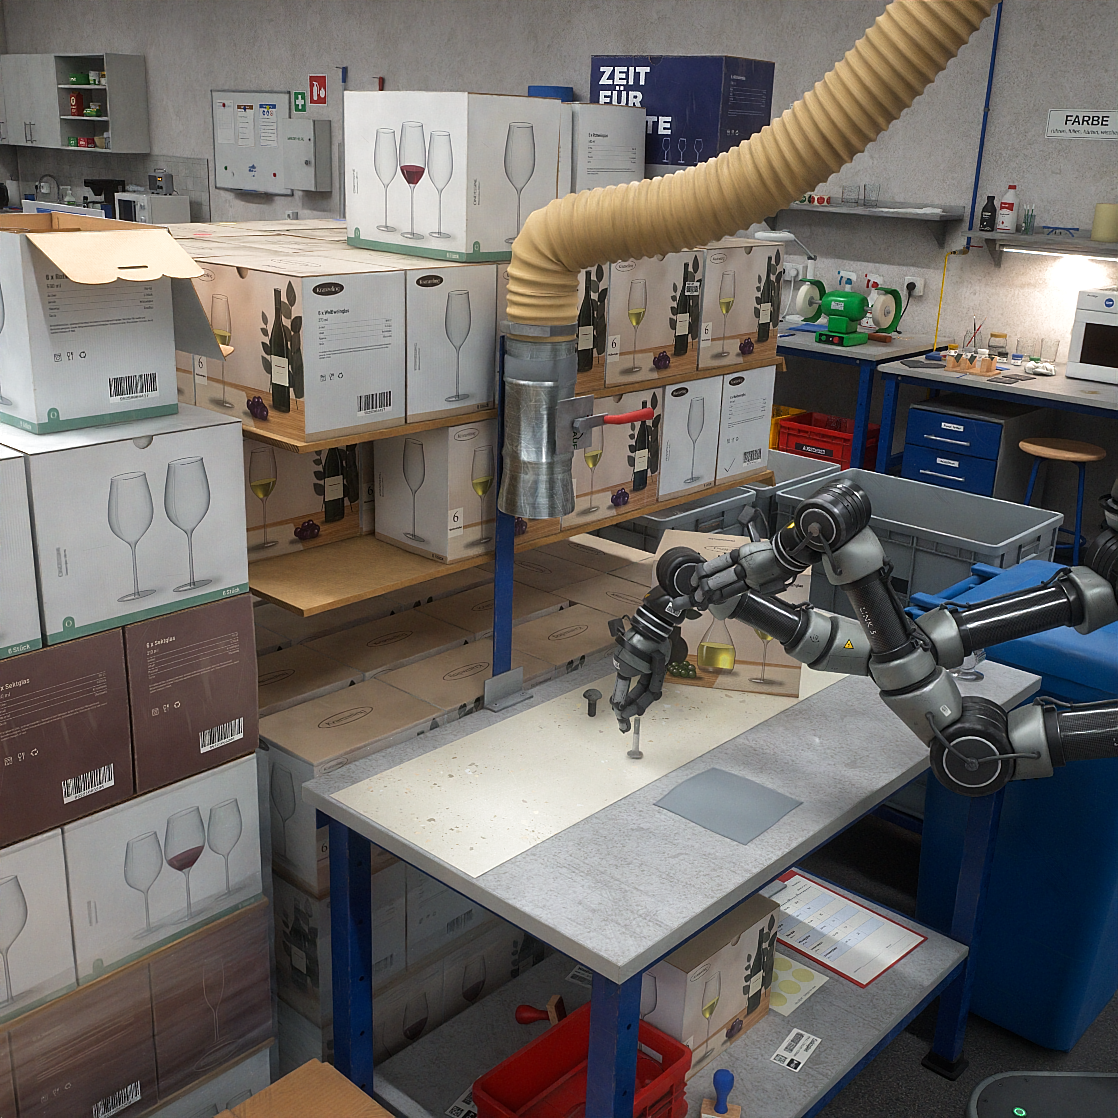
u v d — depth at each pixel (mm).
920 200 5956
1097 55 5310
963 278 5896
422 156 1921
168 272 1533
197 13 9349
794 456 3663
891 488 3477
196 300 1676
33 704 1546
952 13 1537
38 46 10937
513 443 1923
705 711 2129
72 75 10105
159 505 1611
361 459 2103
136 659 1640
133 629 1626
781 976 2350
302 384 1723
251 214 9422
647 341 2253
